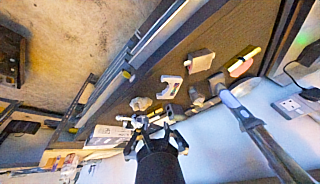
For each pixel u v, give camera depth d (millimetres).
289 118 297
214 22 148
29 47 687
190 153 494
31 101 1148
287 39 238
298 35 212
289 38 232
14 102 1041
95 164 1107
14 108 1013
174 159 121
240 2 130
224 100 251
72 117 1358
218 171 384
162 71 222
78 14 616
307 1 159
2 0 459
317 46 231
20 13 524
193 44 182
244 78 313
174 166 109
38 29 617
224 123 451
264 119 359
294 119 302
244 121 198
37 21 581
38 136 1375
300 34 211
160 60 188
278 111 333
